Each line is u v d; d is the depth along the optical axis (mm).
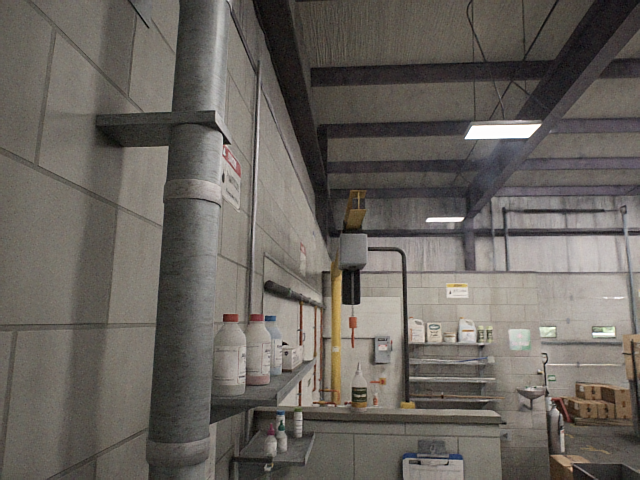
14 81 532
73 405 642
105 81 733
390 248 2569
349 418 1748
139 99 851
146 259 877
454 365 5286
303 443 1603
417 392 5247
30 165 560
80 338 662
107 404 732
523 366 5218
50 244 597
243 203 1651
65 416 624
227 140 760
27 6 553
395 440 1727
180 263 656
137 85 843
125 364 792
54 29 605
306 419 1764
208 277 673
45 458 581
